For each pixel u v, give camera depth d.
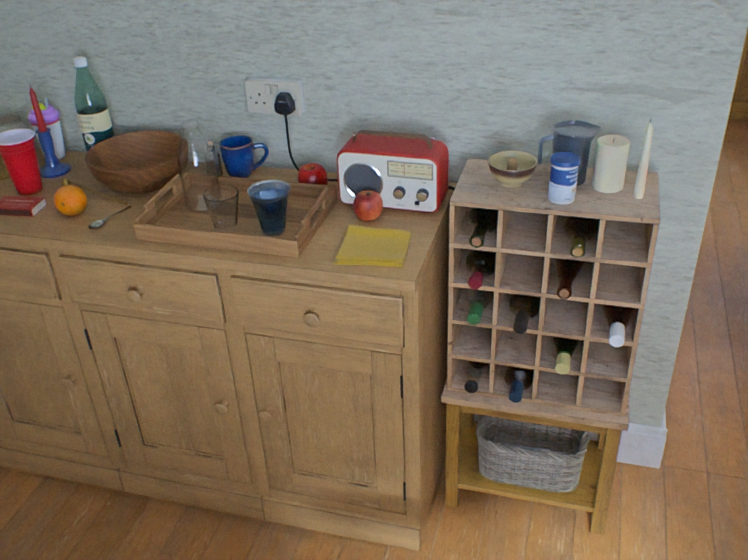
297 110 2.003
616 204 1.687
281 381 1.937
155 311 1.902
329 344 1.824
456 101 1.910
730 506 2.206
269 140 2.113
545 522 2.188
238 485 2.202
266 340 1.872
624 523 2.173
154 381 2.078
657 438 2.274
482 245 1.778
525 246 1.766
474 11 1.784
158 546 2.177
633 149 1.854
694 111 1.770
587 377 2.034
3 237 1.891
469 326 2.062
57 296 1.971
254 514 2.234
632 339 1.813
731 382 2.639
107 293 1.914
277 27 1.934
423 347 1.807
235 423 2.064
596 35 1.739
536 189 1.763
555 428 2.359
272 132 2.097
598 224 1.765
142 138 2.136
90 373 2.115
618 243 1.759
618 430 1.933
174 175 2.003
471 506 2.246
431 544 2.143
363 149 1.834
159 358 2.024
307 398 1.954
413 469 1.972
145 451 2.236
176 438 2.181
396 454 1.961
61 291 1.974
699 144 1.806
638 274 1.845
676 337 2.097
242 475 2.174
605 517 2.104
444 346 2.110
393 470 1.995
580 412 1.944
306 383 1.927
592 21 1.726
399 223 1.839
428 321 1.831
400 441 1.932
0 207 1.956
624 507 2.219
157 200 1.881
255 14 1.931
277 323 1.814
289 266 1.701
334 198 1.922
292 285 1.745
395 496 2.047
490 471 2.178
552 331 1.852
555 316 1.901
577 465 2.090
